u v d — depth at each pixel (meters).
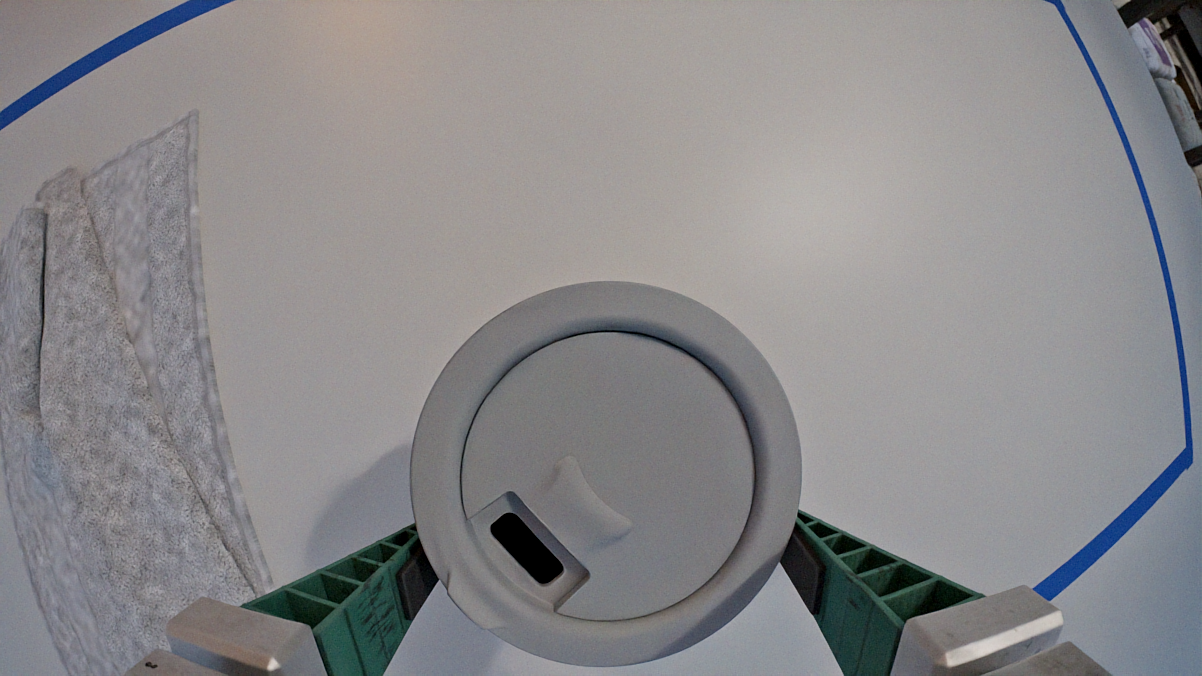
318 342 0.208
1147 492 0.266
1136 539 0.260
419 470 0.094
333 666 0.061
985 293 0.255
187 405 0.191
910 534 0.231
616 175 0.233
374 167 0.220
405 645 0.196
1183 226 0.321
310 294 0.210
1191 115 1.056
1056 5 0.327
